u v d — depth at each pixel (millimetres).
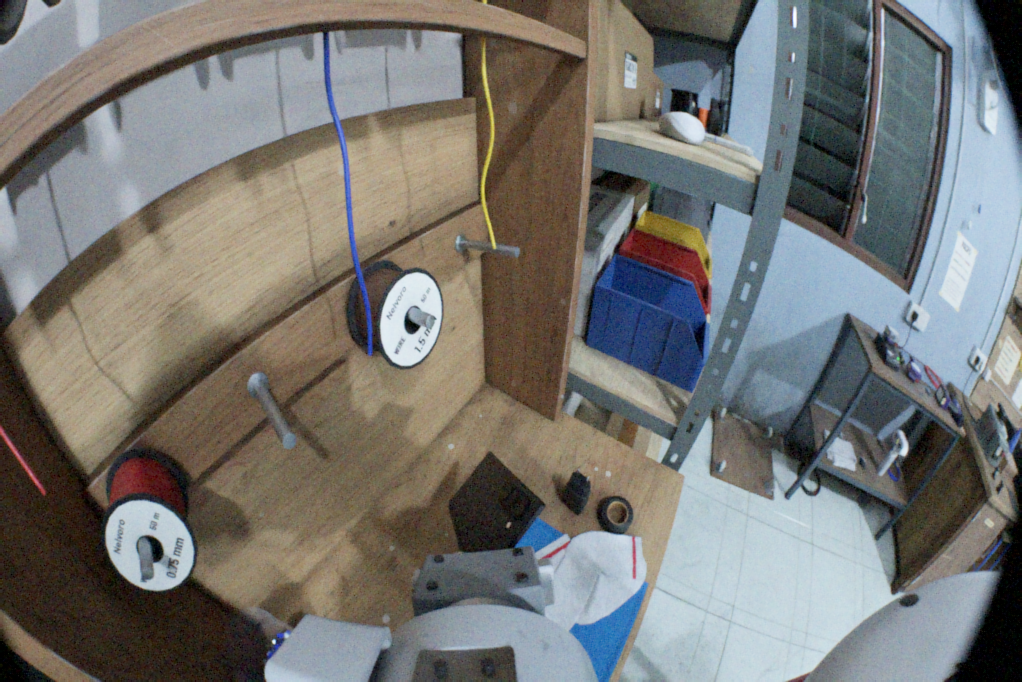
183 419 195
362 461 447
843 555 715
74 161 79
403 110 337
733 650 683
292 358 292
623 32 462
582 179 388
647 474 517
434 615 92
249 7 71
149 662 71
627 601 360
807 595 691
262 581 313
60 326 85
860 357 883
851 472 781
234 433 246
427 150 389
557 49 259
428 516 485
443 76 400
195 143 182
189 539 151
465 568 148
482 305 611
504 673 64
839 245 863
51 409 75
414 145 369
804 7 143
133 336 154
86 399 112
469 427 622
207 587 233
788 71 196
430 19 143
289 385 296
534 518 199
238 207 219
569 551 426
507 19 191
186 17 52
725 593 872
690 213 1032
